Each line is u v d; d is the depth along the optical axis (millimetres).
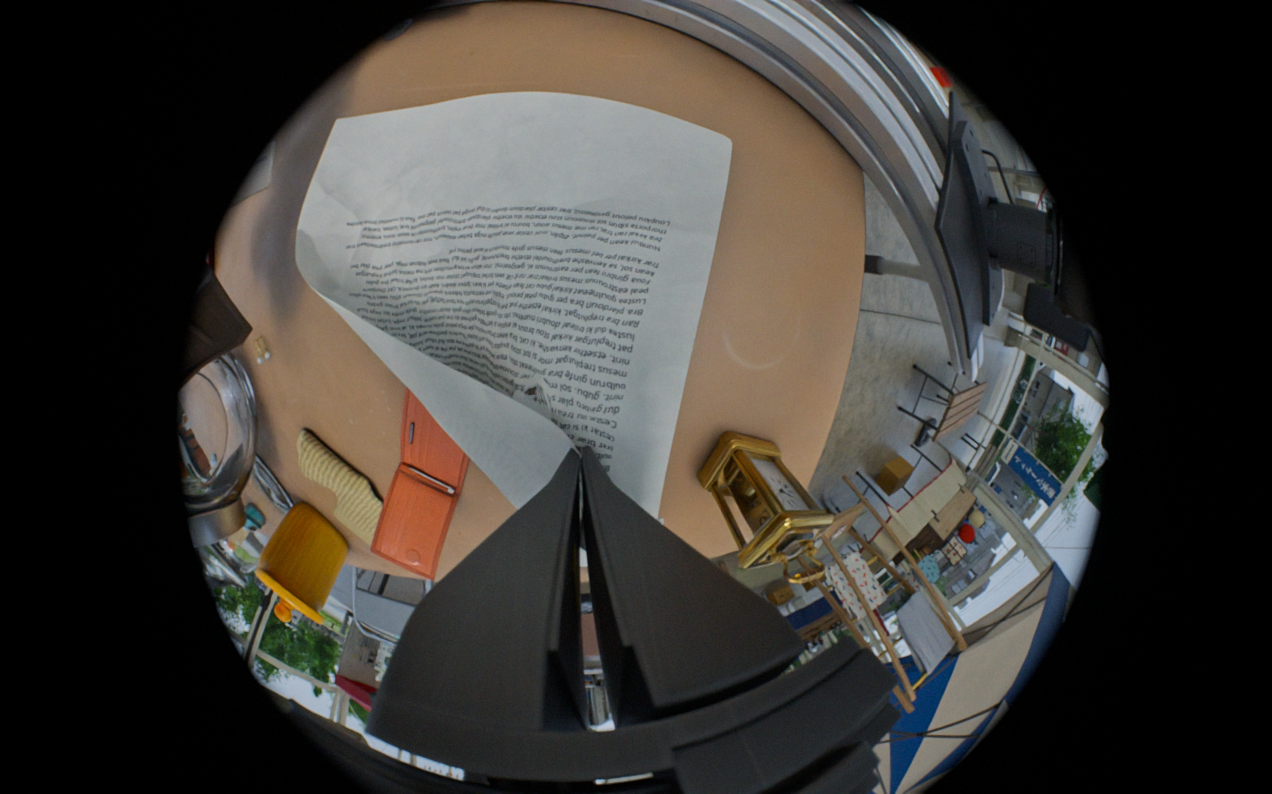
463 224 76
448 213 71
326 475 103
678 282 80
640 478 86
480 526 178
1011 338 1226
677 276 80
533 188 74
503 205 76
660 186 75
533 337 82
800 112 58
